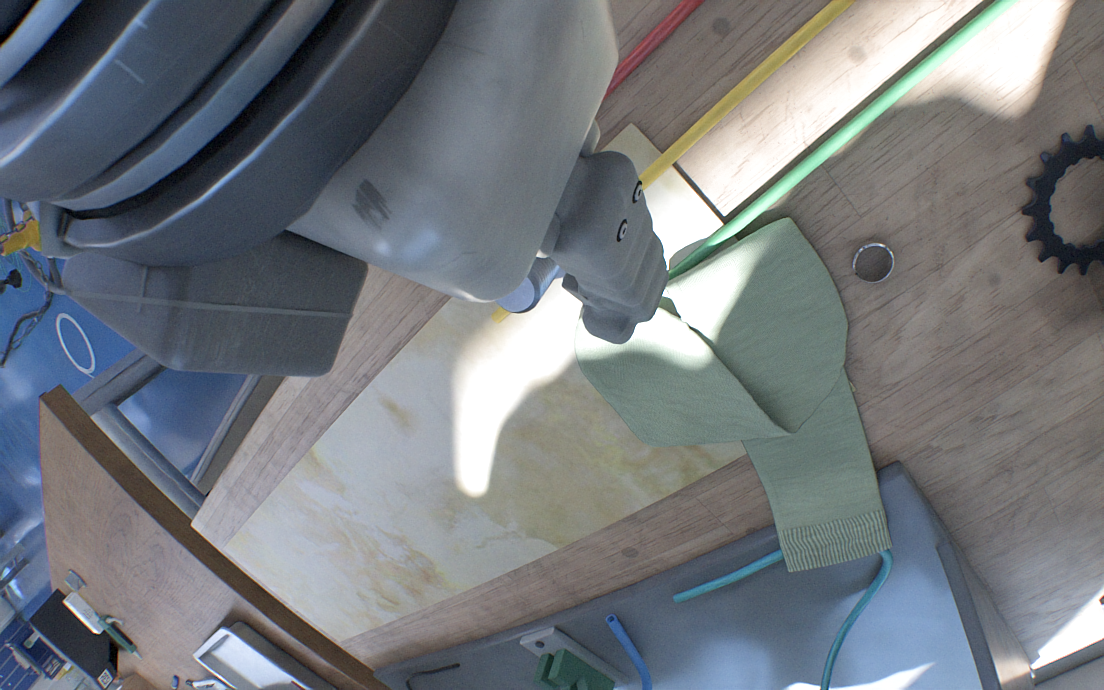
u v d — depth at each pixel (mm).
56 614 1014
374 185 50
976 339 231
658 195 237
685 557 348
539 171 65
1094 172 179
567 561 378
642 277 131
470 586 421
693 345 262
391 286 298
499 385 310
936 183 204
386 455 365
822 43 191
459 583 423
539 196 69
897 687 360
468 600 438
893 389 255
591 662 409
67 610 1039
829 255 233
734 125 217
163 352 56
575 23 57
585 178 91
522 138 57
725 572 330
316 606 526
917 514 274
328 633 556
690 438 280
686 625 368
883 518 276
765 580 326
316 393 357
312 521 437
